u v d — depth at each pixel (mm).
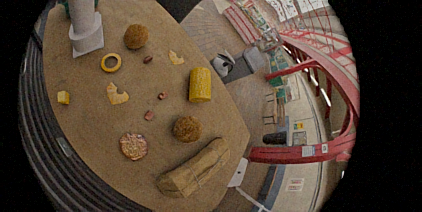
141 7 354
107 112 235
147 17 366
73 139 149
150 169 266
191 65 453
